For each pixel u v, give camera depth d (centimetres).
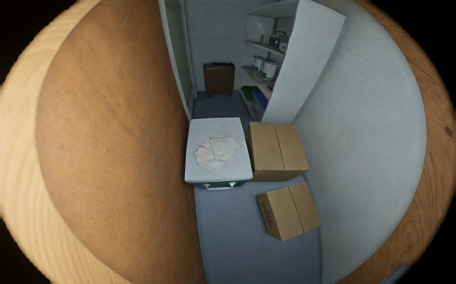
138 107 28.8
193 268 41.6
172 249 32.0
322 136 76.7
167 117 52.5
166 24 29.5
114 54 14.2
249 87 147.9
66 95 8.0
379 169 34.7
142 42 21.9
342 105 53.3
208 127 83.6
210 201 90.4
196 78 150.3
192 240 57.8
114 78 17.2
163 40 35.4
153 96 37.5
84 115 12.2
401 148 22.7
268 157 74.5
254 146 78.9
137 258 15.2
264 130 86.7
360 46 22.0
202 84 161.8
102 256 8.4
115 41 12.3
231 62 130.3
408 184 17.8
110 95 17.5
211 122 86.3
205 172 66.0
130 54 19.3
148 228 24.8
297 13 21.1
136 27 15.6
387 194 27.8
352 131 50.7
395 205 21.7
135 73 24.3
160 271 19.0
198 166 67.9
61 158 8.4
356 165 49.6
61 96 7.2
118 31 11.1
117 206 17.5
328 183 72.3
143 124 32.0
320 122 76.2
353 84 40.2
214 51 112.8
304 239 69.8
